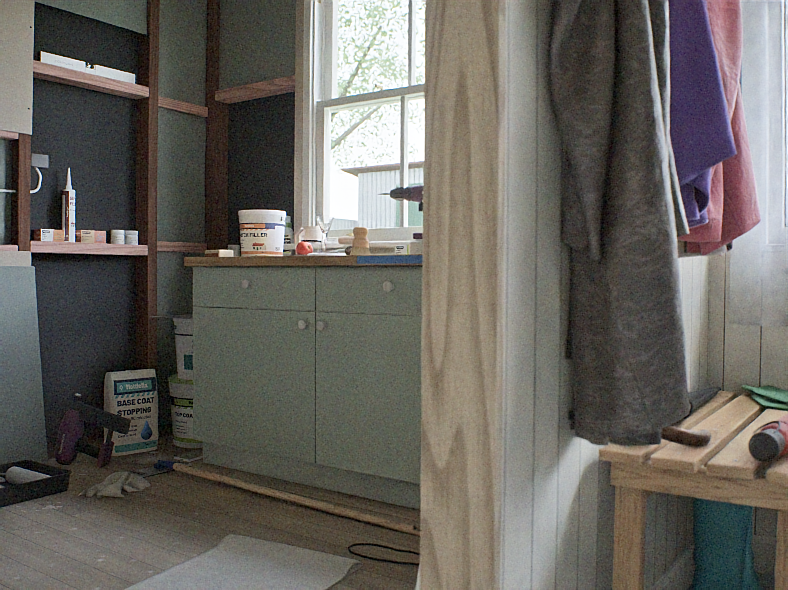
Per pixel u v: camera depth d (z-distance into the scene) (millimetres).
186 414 3179
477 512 964
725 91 1440
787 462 1114
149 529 2157
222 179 3613
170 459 2988
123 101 3312
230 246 3538
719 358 1912
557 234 1099
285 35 3314
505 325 966
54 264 3059
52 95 3033
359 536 2127
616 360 1031
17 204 2839
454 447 983
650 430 1021
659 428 1019
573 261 1097
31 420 2742
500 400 957
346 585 1784
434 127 993
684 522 1759
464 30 966
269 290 2653
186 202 3519
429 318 1002
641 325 1014
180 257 3502
